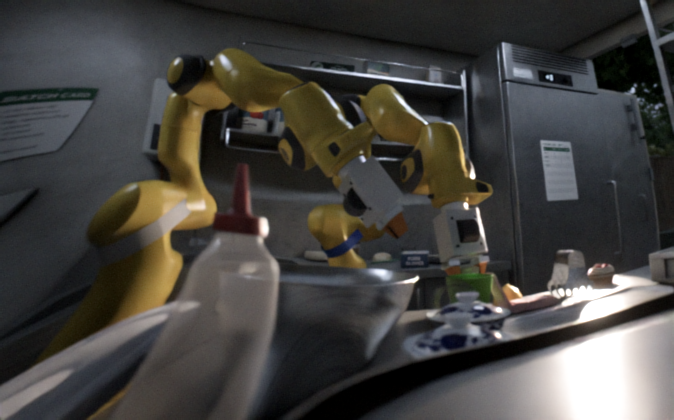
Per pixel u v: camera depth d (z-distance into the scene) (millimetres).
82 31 1848
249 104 912
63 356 501
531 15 2505
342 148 684
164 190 839
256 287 391
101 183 1660
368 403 181
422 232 2300
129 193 792
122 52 1902
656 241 3042
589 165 2284
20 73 1721
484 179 2237
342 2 2272
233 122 2082
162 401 500
